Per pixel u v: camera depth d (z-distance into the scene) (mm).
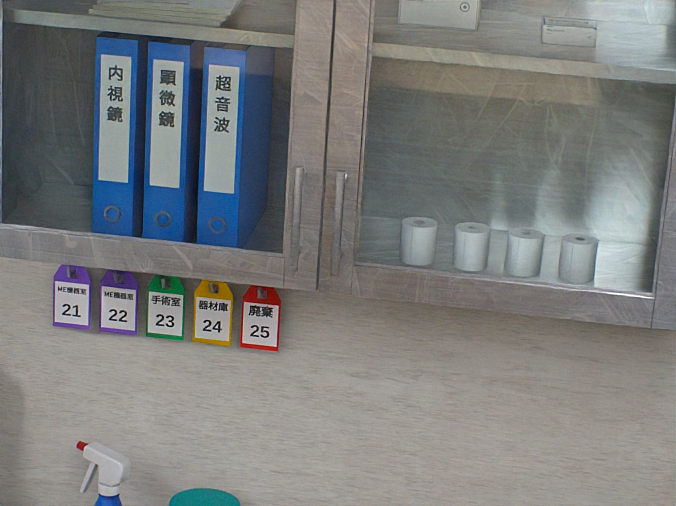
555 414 3096
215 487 3229
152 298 3113
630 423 3081
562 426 3101
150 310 3120
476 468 3147
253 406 3172
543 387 3084
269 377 3151
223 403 3178
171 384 3182
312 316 3106
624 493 3121
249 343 3112
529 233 2813
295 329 3117
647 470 3103
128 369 3185
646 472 3104
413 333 3089
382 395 3131
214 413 3187
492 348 3077
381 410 3140
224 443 3201
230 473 3217
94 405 3215
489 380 3095
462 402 3114
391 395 3129
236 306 3120
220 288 3090
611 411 3080
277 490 3214
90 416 3223
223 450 3206
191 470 3226
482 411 3113
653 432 3080
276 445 3188
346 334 3107
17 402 3235
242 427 3187
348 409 3148
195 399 3184
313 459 3186
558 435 3107
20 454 3265
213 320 3109
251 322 3100
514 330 3061
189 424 3200
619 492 3122
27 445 3258
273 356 3138
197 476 3228
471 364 3091
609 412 3081
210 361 3158
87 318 3141
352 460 3176
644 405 3068
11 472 3279
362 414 3147
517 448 3125
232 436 3195
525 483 3142
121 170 2785
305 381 3144
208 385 3172
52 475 3269
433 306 3069
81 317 3142
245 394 3167
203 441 3206
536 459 3126
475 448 3136
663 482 3105
